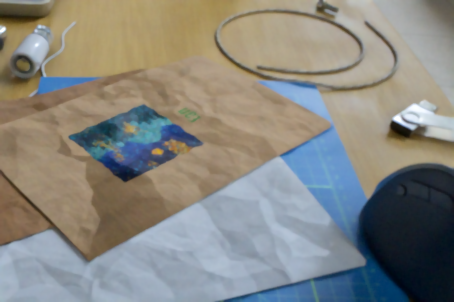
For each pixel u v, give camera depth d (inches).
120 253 12.32
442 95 16.65
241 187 13.69
